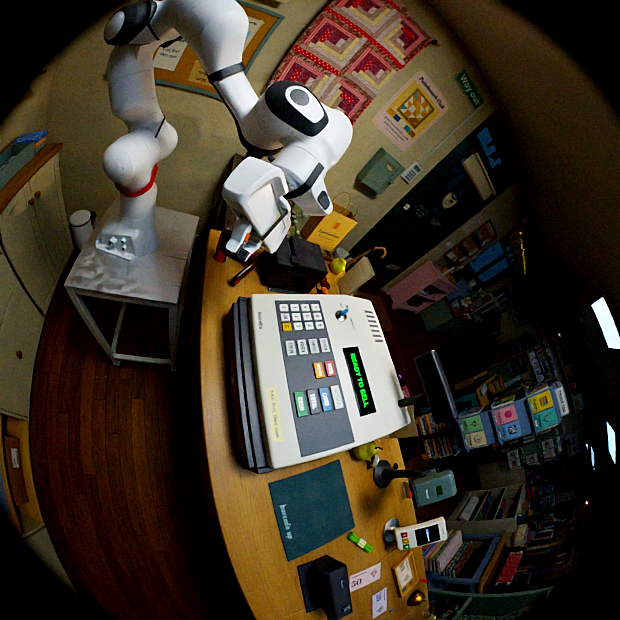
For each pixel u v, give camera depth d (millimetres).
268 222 304
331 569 295
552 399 853
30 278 487
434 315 3411
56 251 701
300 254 686
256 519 356
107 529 444
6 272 289
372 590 325
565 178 721
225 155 1109
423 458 1921
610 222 443
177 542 635
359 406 450
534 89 346
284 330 481
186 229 704
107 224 443
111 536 431
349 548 402
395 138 1183
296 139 269
